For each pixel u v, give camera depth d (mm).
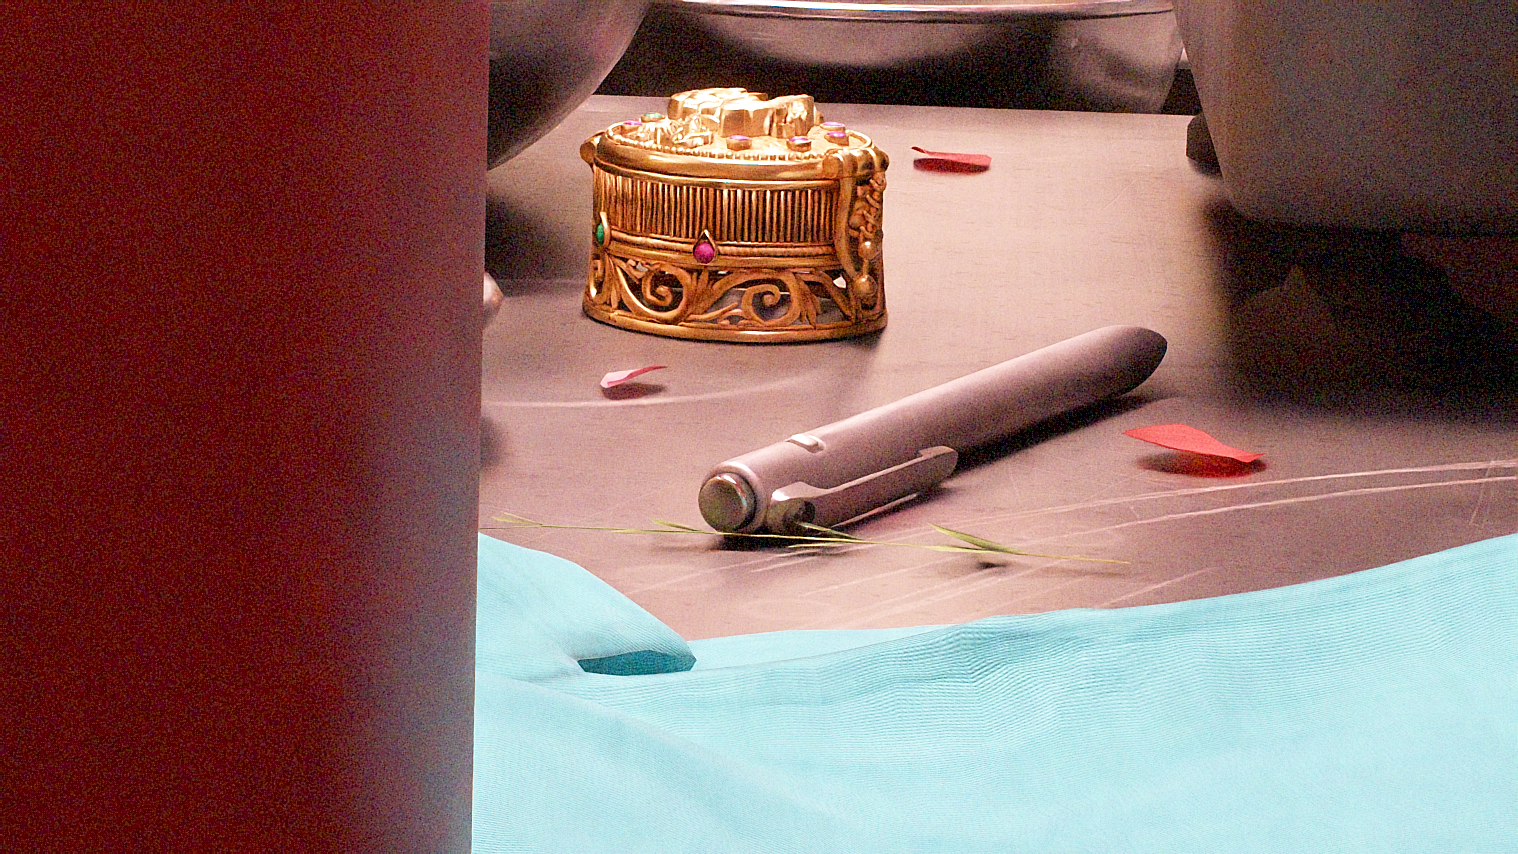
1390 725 396
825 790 394
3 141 269
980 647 416
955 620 494
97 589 276
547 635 426
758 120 664
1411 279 648
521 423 597
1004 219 788
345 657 285
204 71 269
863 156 657
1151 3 977
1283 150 629
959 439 571
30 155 269
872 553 526
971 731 409
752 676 418
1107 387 612
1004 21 953
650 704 415
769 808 378
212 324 273
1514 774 371
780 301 697
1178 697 410
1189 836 371
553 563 447
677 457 578
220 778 281
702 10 955
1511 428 611
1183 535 540
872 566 519
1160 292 715
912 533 537
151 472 274
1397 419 616
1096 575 518
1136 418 611
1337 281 648
